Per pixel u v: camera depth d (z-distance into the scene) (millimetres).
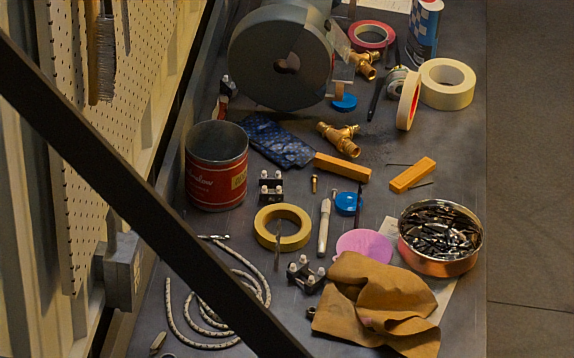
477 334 2139
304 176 2466
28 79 542
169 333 2128
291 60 2493
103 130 1708
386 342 2097
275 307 2181
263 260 2275
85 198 1647
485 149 2545
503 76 4241
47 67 1420
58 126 556
